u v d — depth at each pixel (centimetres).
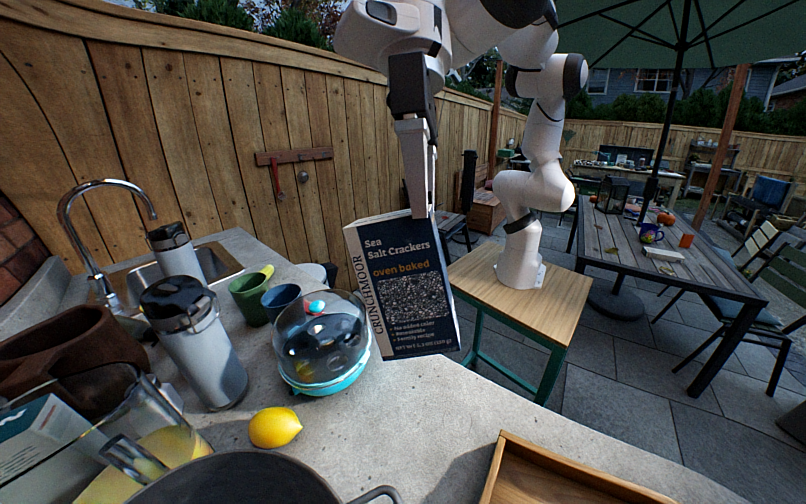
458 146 311.9
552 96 58.3
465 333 159.4
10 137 51.1
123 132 70.4
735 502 22.2
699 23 133.9
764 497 67.3
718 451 79.0
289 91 121.8
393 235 23.2
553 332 58.0
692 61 170.8
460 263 90.2
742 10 107.6
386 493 17.1
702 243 133.7
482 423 35.1
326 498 16.7
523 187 66.9
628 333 153.5
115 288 58.0
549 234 319.3
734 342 88.2
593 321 166.8
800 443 80.0
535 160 64.4
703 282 94.8
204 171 96.5
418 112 19.8
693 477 24.4
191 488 15.9
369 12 18.6
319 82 135.4
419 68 19.8
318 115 139.6
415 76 19.8
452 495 26.0
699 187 514.7
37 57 52.0
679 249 127.0
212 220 102.5
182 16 139.7
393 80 20.0
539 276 80.5
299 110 128.9
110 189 69.8
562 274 83.1
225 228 107.9
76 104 58.8
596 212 192.2
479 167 376.9
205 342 30.1
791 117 446.5
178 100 83.2
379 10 19.3
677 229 156.8
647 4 131.8
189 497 15.8
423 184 21.1
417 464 29.6
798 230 207.0
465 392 40.3
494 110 391.4
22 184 53.4
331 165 154.7
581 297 70.7
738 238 291.4
